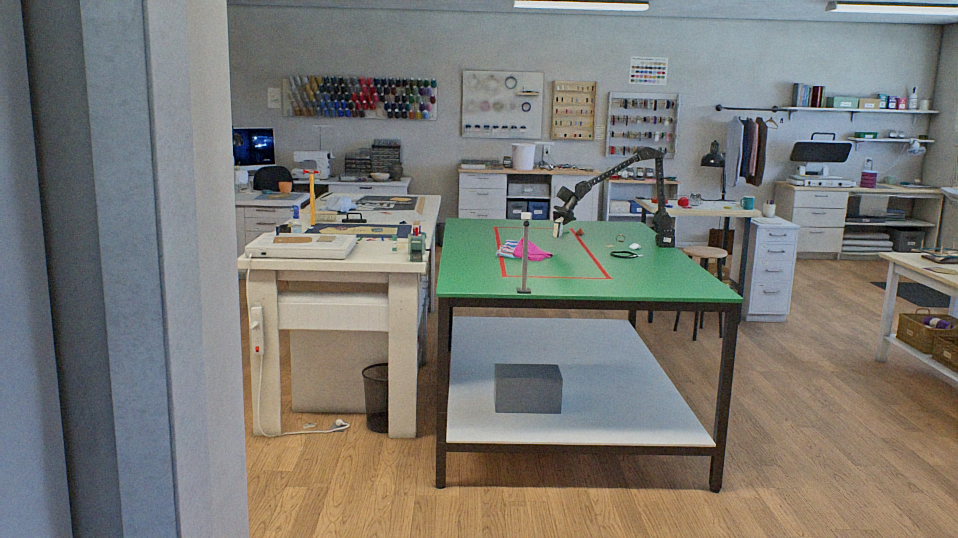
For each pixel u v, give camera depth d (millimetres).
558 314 6150
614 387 4034
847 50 8510
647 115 8546
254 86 8486
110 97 872
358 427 4026
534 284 3404
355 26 8368
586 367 4315
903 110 8458
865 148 8746
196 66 1470
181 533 1007
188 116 999
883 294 7045
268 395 3854
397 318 3779
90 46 858
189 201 1009
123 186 895
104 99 871
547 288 3341
